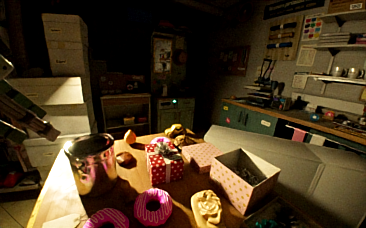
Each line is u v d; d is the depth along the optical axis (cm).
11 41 108.3
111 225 31.4
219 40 276.6
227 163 48.8
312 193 81.1
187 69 377.1
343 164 73.5
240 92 246.5
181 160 45.0
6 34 99.5
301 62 159.6
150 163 43.0
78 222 31.0
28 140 105.8
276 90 191.0
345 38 108.6
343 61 124.8
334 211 76.6
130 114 233.5
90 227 27.7
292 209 34.8
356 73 108.4
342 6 104.4
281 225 31.8
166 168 43.3
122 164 52.8
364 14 95.2
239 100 195.9
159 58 226.6
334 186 75.0
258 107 158.8
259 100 172.1
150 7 294.4
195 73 364.0
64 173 46.5
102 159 36.8
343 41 109.6
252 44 214.9
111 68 295.0
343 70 125.9
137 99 206.4
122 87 225.0
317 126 107.5
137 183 44.7
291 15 161.0
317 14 137.4
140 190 42.1
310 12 143.0
